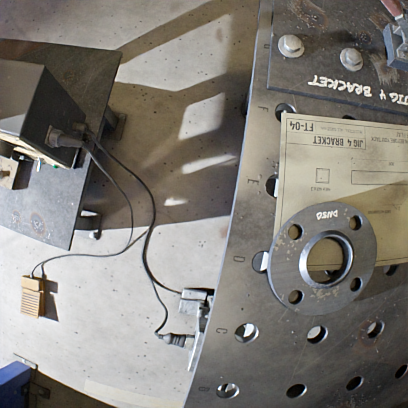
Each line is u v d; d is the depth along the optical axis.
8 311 1.058
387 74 0.433
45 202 0.716
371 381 0.260
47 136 0.550
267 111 0.436
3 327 1.024
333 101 0.436
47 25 1.581
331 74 0.438
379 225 0.362
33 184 0.734
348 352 0.294
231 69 1.423
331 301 0.317
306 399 0.269
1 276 1.122
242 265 0.363
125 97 1.402
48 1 1.645
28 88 0.494
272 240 0.372
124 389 0.918
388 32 0.440
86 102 0.807
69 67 0.848
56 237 0.684
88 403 0.878
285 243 0.353
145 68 1.448
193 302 1.035
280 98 0.442
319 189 0.390
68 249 0.673
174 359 0.977
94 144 0.765
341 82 0.432
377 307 0.316
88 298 1.091
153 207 1.213
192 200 1.226
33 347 0.992
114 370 0.959
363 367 0.277
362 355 0.287
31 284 1.067
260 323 0.331
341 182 0.391
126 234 1.188
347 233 0.349
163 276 1.120
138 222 1.204
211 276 1.110
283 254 0.348
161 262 1.141
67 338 1.018
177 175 1.266
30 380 0.914
